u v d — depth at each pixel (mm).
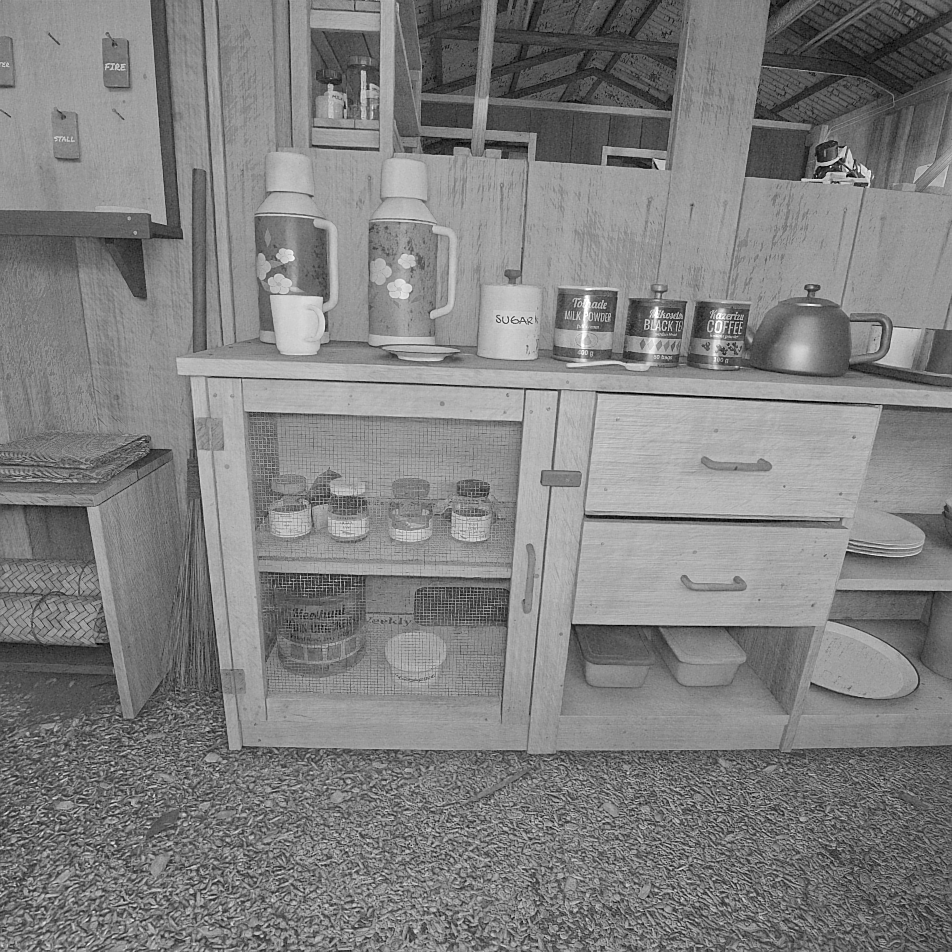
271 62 1078
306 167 1035
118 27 1038
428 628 1296
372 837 930
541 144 4908
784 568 998
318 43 1767
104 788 987
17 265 1165
